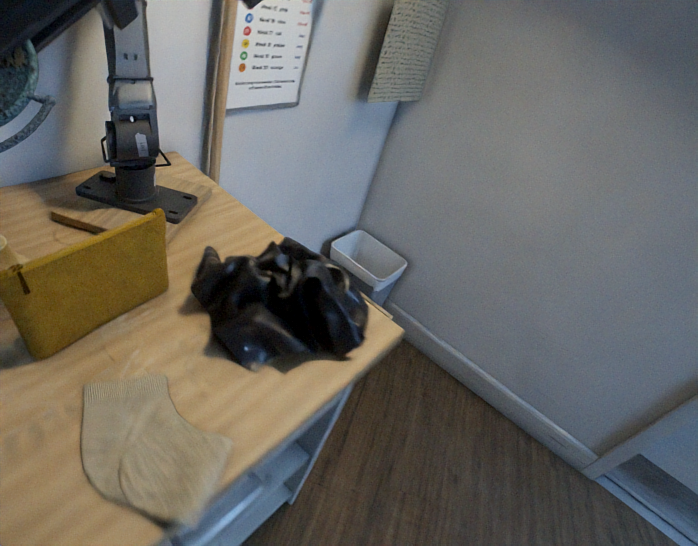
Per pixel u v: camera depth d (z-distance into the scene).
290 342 0.420
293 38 0.796
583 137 0.994
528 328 1.324
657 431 1.126
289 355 0.422
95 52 0.525
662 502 1.264
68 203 0.516
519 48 1.007
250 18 0.686
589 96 0.945
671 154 0.875
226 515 0.383
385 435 1.314
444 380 1.580
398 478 1.198
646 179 0.931
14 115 0.198
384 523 1.071
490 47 1.055
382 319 0.539
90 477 0.285
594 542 1.162
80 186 0.538
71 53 0.501
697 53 0.779
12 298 0.291
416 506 1.136
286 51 0.805
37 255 0.447
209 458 0.317
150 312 0.437
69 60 0.504
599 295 1.123
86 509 0.269
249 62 0.750
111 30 0.418
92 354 0.372
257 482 0.421
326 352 0.468
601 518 1.236
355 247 1.655
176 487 0.293
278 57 0.799
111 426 0.321
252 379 0.411
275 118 0.922
